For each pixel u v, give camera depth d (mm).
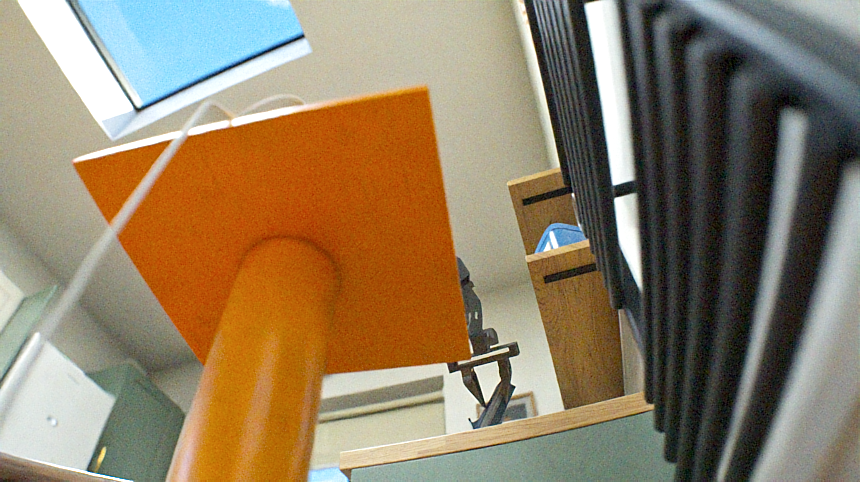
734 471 288
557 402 2390
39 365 2117
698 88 215
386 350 739
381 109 497
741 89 173
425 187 557
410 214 581
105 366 3226
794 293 177
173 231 592
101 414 2404
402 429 2670
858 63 135
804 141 141
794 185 153
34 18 1952
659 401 521
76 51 2202
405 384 2813
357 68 2177
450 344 731
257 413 421
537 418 856
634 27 278
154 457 2745
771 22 172
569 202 1491
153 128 2331
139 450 2650
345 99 496
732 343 261
